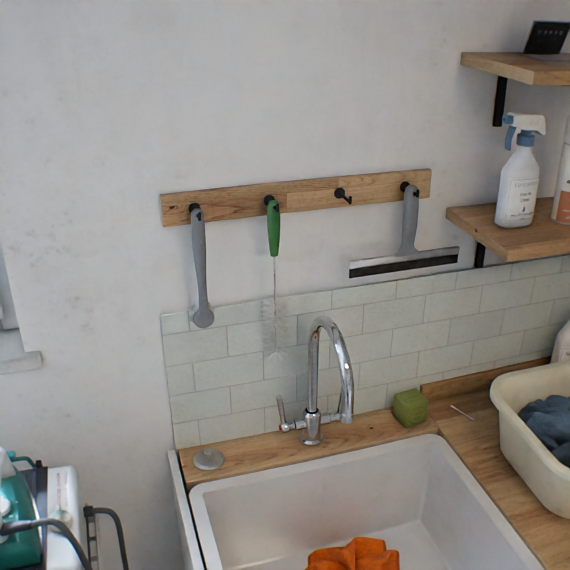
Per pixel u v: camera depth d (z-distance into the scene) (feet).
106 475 4.532
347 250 4.291
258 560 4.710
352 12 3.584
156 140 3.587
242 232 4.004
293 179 3.948
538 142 4.368
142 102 3.468
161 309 4.073
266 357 4.301
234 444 4.632
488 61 3.611
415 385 4.988
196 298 4.113
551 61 3.603
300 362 4.545
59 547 3.365
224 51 3.476
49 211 3.577
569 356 4.956
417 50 3.804
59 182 3.523
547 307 5.062
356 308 4.481
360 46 3.690
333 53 3.663
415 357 4.855
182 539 4.483
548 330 5.185
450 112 4.060
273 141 3.799
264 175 3.879
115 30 3.255
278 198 3.903
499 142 4.271
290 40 3.556
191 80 3.495
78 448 4.355
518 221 4.001
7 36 3.104
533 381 4.598
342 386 3.734
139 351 4.160
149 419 4.423
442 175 4.253
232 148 3.743
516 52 3.964
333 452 4.568
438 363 4.958
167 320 4.079
